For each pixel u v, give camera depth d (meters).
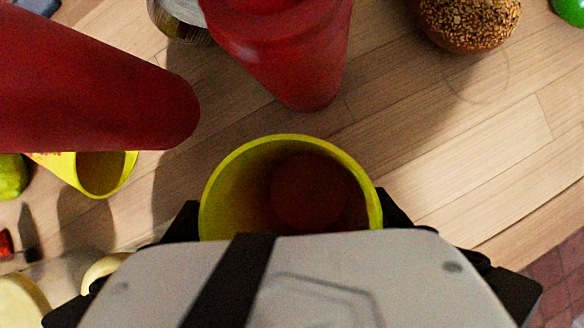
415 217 0.255
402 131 0.253
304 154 0.260
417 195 0.254
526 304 0.081
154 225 0.281
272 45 0.098
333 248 0.085
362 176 0.134
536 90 0.237
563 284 1.065
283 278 0.074
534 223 0.242
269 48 0.101
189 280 0.075
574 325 1.046
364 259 0.079
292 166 0.262
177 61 0.271
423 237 0.087
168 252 0.088
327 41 0.106
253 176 0.203
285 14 0.092
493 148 0.244
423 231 0.090
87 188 0.242
